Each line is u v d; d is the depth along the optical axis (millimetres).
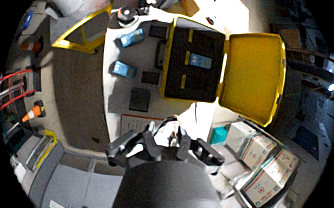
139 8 340
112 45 372
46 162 571
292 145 1179
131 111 483
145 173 51
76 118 1077
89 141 1218
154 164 58
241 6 599
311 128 1507
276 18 1256
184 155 93
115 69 388
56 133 1025
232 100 410
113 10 312
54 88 861
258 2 1034
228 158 1323
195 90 431
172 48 359
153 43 412
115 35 361
